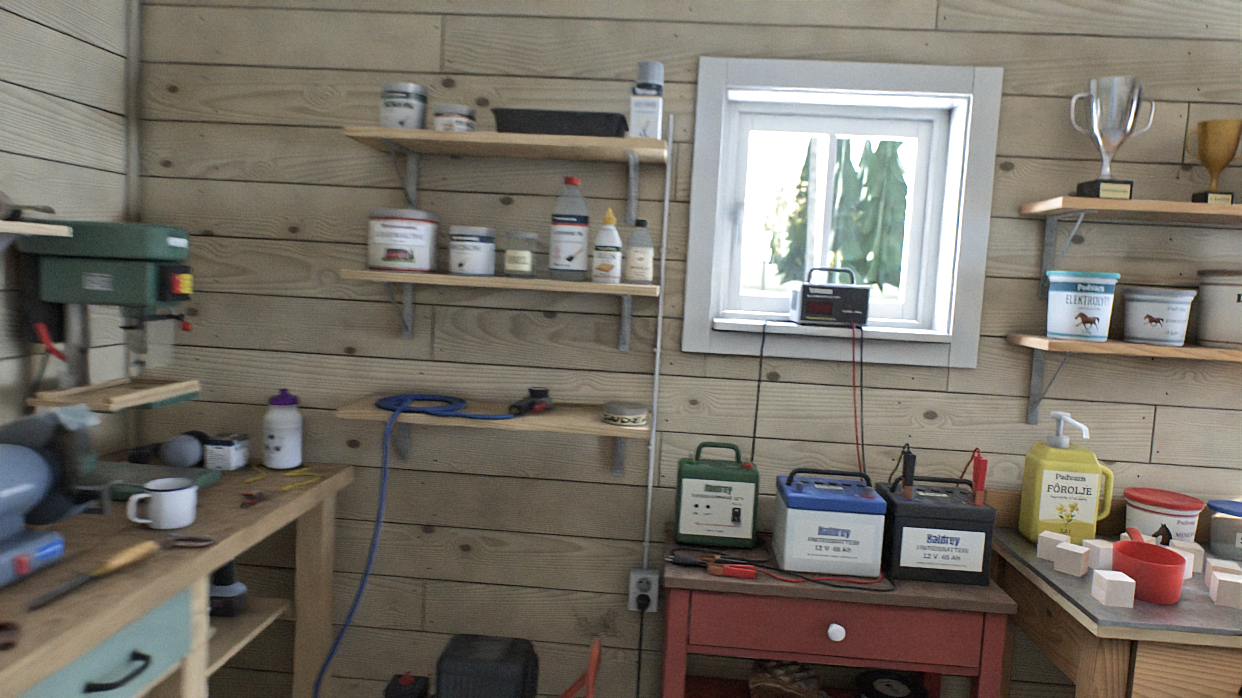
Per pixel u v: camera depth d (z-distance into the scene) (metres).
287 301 2.078
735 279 2.119
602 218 2.007
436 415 1.822
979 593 1.672
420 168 2.027
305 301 2.075
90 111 1.909
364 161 2.036
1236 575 1.567
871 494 1.737
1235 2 1.869
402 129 1.780
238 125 2.050
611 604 2.085
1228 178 1.901
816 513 1.724
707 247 1.978
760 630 1.681
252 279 2.080
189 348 2.106
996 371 1.973
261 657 2.162
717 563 1.742
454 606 2.114
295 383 2.094
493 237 1.900
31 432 1.355
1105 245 1.932
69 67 1.836
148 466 1.820
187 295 1.738
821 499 1.719
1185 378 1.944
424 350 2.064
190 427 2.123
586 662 2.102
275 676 2.164
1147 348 1.732
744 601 1.678
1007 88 1.918
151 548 1.366
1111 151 1.794
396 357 2.071
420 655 2.131
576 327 2.033
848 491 1.780
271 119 2.043
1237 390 1.938
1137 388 1.953
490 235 1.885
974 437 1.989
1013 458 1.987
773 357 2.006
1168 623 1.443
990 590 1.692
